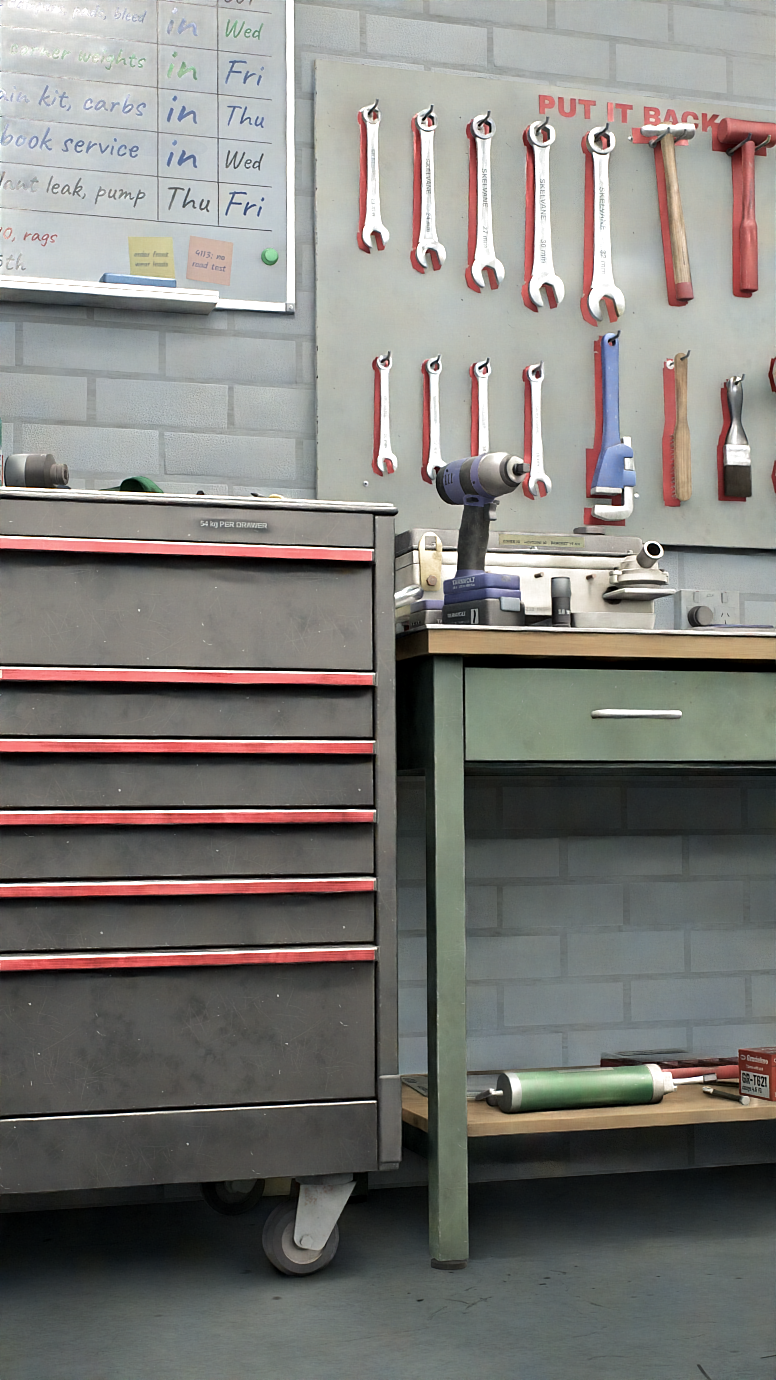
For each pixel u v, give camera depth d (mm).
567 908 3416
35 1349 2291
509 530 3400
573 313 3465
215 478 3284
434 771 2730
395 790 2658
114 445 3235
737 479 3506
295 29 3380
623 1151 3416
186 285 3276
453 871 2726
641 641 2808
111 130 3256
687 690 2860
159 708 2571
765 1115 2848
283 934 2599
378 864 2644
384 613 2670
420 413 3366
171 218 3276
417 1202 3162
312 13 3391
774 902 3536
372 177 3344
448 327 3393
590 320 3474
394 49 3432
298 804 2618
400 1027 3311
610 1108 2838
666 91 3587
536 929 3398
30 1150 2480
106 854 2537
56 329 3219
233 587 2612
